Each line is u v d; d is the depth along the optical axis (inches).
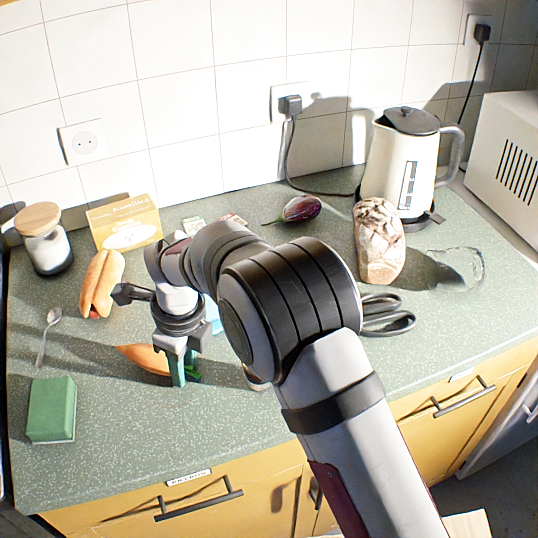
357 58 38.23
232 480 29.43
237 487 30.58
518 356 34.77
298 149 42.36
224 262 11.91
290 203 38.12
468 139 49.22
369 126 43.46
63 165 34.99
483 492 55.15
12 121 31.03
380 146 35.32
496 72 44.31
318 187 43.13
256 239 12.27
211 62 34.17
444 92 43.82
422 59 40.42
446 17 38.14
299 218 37.89
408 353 29.51
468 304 32.43
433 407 34.08
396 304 31.55
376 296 32.57
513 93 39.94
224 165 40.67
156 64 32.71
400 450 9.62
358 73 39.26
